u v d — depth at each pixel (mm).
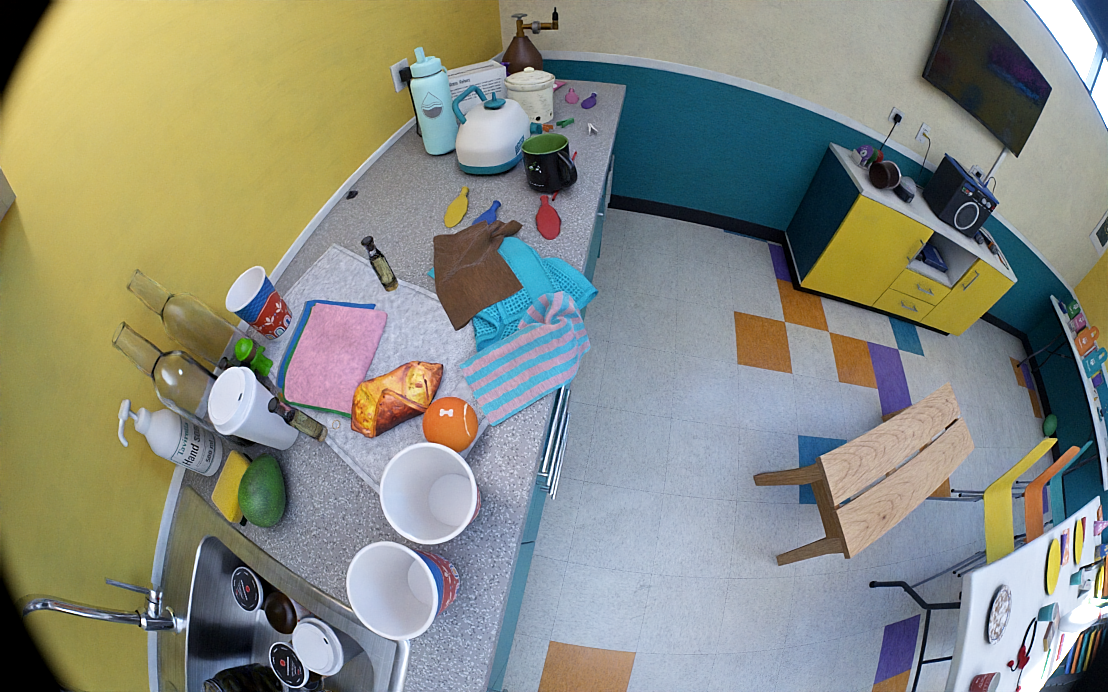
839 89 1043
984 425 1182
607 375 1458
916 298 1381
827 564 981
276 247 541
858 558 967
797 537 1062
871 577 906
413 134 847
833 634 806
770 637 856
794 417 1336
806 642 814
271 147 452
